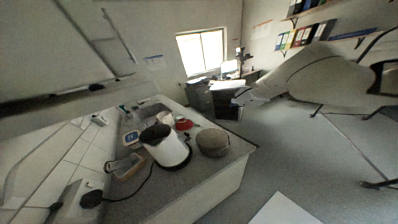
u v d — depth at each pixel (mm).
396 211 656
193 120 717
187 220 620
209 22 2027
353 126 1271
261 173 1012
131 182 395
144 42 1742
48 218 223
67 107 96
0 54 90
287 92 2383
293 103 1995
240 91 313
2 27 84
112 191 379
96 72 125
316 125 1402
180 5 1696
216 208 848
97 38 111
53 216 224
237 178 623
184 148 405
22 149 260
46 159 290
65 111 97
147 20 1614
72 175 319
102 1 1330
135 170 426
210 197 558
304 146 1170
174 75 2280
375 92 128
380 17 1199
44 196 239
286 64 200
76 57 111
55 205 233
